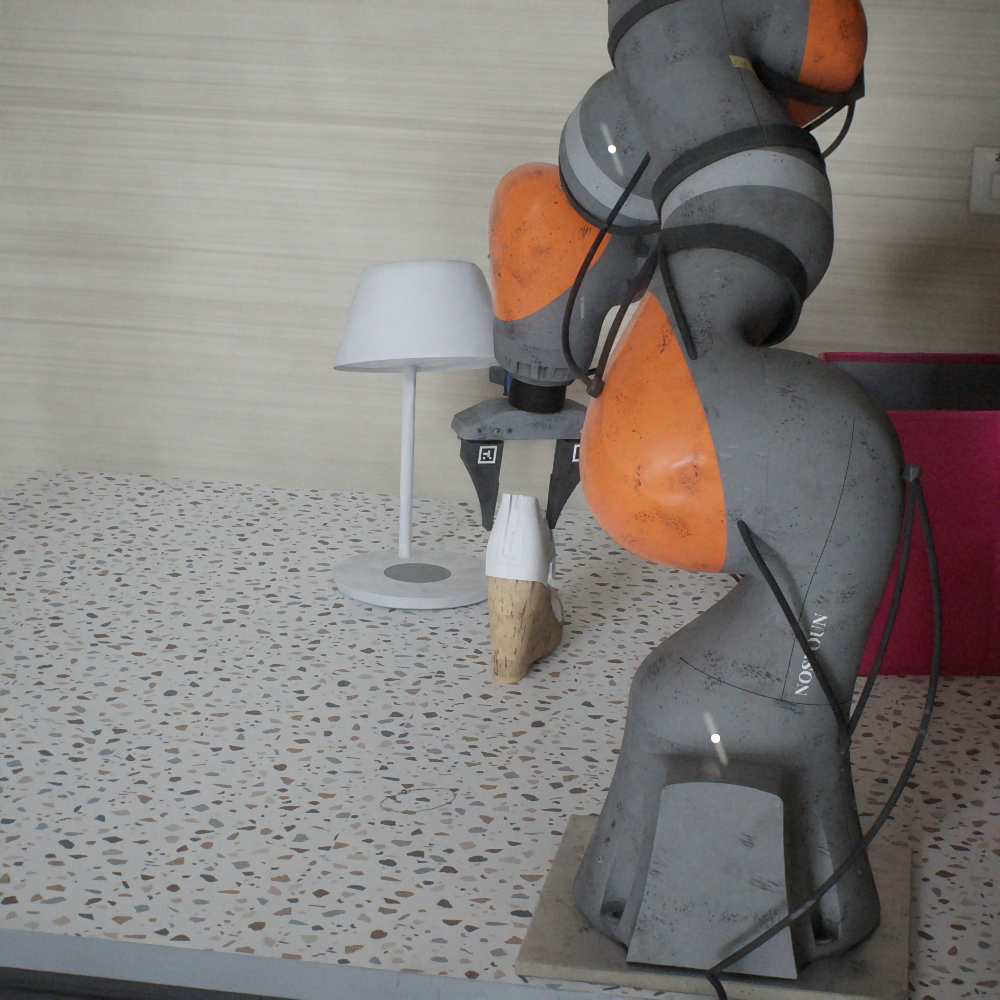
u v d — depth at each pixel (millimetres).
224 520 3040
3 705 2408
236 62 3146
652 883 1868
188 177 3194
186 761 2288
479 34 3086
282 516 3065
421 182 3146
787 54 2060
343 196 3167
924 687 2553
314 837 2133
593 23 3059
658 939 1879
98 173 3213
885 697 2520
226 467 3287
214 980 1925
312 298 3208
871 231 3068
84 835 2119
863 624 1896
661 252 1938
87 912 1976
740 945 1870
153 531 2984
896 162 3042
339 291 3200
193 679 2497
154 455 3299
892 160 3042
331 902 2010
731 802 1842
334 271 3194
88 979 1955
